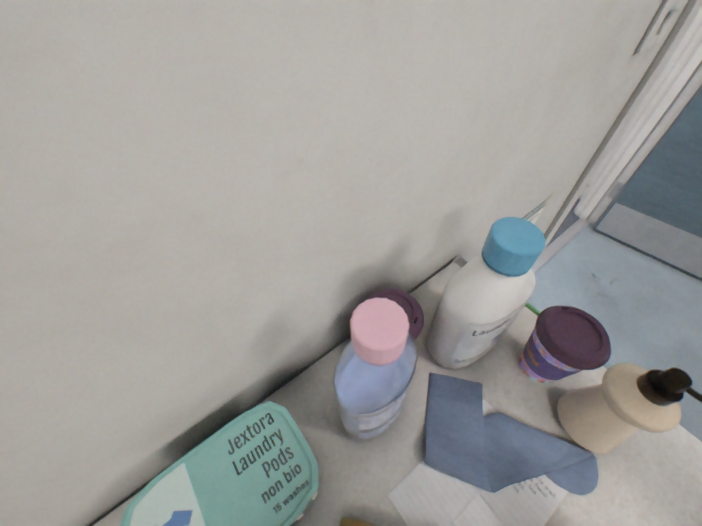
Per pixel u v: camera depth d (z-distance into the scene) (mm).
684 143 1375
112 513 371
